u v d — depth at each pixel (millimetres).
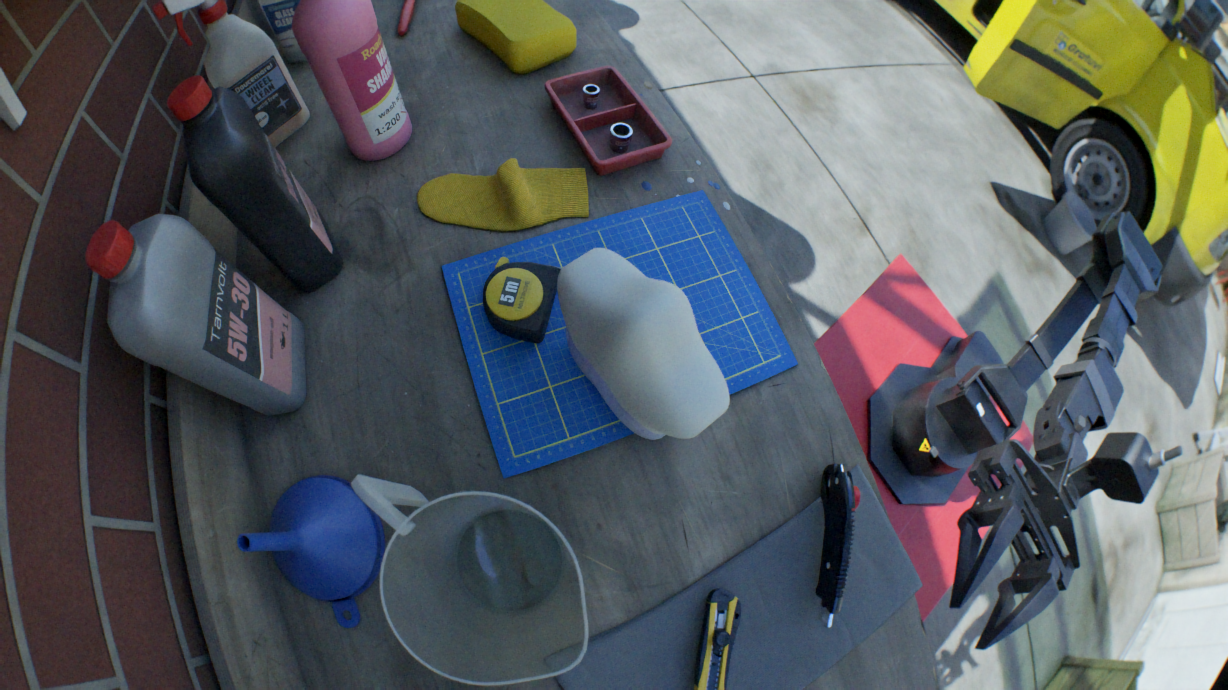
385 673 311
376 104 463
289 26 567
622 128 519
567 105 565
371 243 486
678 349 287
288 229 375
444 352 436
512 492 384
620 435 401
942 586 440
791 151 1672
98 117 271
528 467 390
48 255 205
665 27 2003
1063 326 357
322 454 393
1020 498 206
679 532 368
